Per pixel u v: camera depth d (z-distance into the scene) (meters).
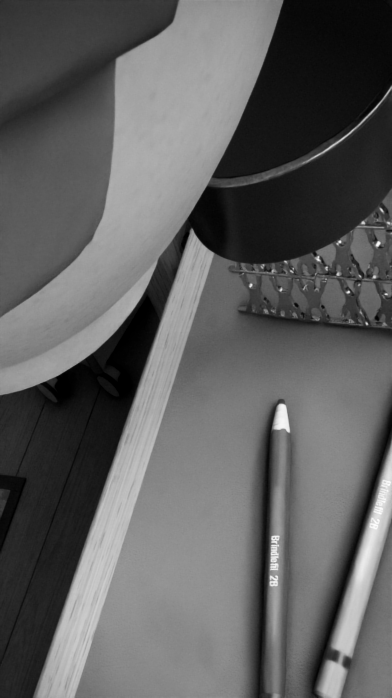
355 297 0.288
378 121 0.194
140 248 0.099
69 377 1.505
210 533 0.291
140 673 0.275
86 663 0.289
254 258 0.231
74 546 1.273
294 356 0.315
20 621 1.248
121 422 1.368
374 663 0.236
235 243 0.228
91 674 0.285
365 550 0.247
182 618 0.278
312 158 0.193
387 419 0.278
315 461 0.284
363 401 0.287
